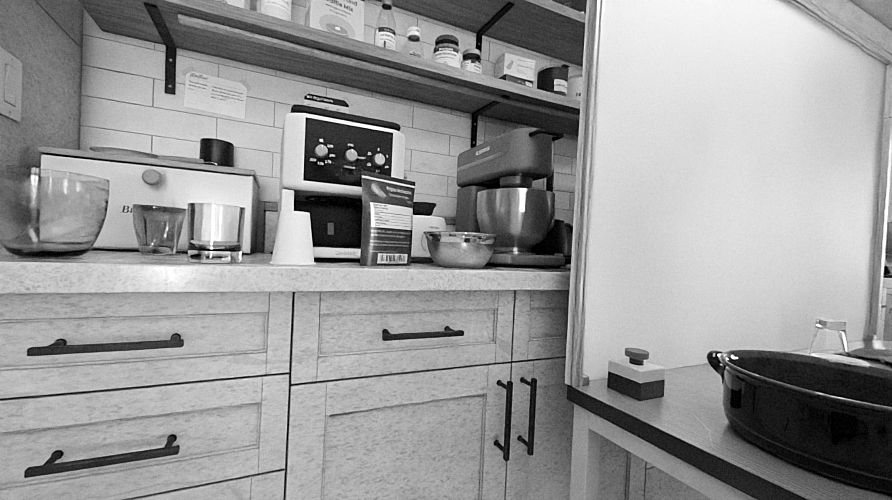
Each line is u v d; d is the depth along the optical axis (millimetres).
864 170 1258
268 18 904
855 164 1226
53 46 824
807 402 455
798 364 622
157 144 1015
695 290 886
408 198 770
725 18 893
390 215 722
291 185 740
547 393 847
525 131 912
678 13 820
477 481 778
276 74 1128
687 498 1070
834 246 1183
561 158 1591
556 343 843
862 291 1288
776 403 482
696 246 881
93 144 961
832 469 438
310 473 631
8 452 483
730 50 907
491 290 766
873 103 1270
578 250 712
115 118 977
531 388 771
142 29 941
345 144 767
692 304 883
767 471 458
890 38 2774
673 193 837
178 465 554
